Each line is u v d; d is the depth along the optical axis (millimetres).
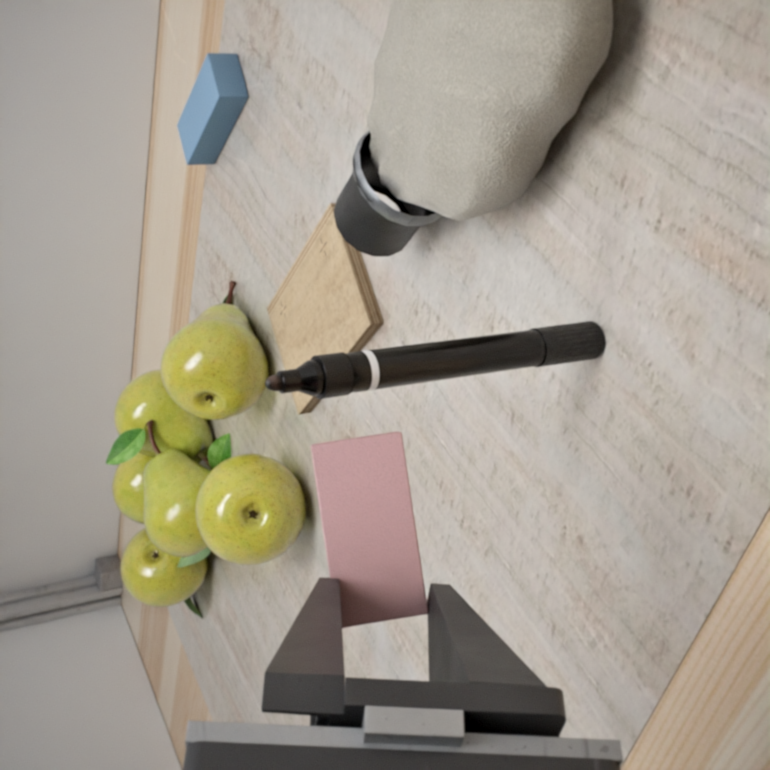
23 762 1102
